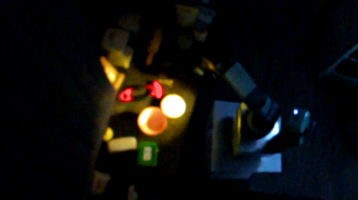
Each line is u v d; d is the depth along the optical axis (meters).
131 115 1.185
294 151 2.588
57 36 0.323
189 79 1.386
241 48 2.560
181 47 1.367
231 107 1.512
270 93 2.608
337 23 2.852
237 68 0.958
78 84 0.469
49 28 0.287
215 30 1.533
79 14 0.381
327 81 3.016
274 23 2.837
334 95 3.018
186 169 2.038
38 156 0.329
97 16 0.756
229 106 1.507
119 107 1.160
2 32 0.191
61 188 0.446
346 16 2.687
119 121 1.147
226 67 0.915
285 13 2.949
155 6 1.364
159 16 1.366
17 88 0.239
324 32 3.137
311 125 0.985
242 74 0.984
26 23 0.223
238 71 0.966
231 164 1.432
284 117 2.624
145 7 1.268
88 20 0.735
